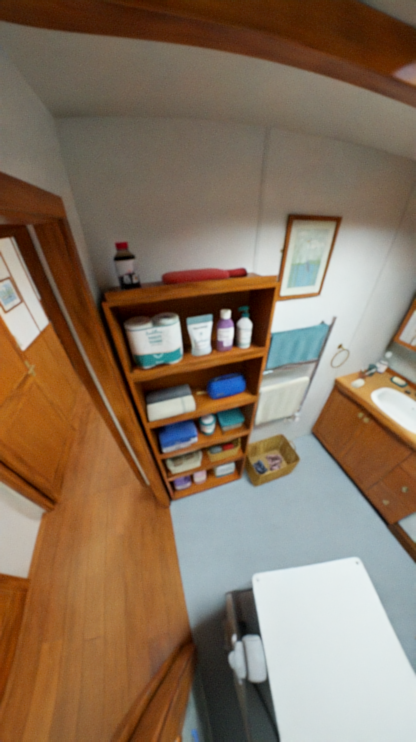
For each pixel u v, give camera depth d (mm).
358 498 1569
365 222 895
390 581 1119
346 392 1558
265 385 1392
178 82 375
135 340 743
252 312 937
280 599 611
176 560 1304
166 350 805
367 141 649
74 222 551
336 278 1040
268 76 361
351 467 1631
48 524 1468
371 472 1446
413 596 1040
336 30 226
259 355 903
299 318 1128
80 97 387
